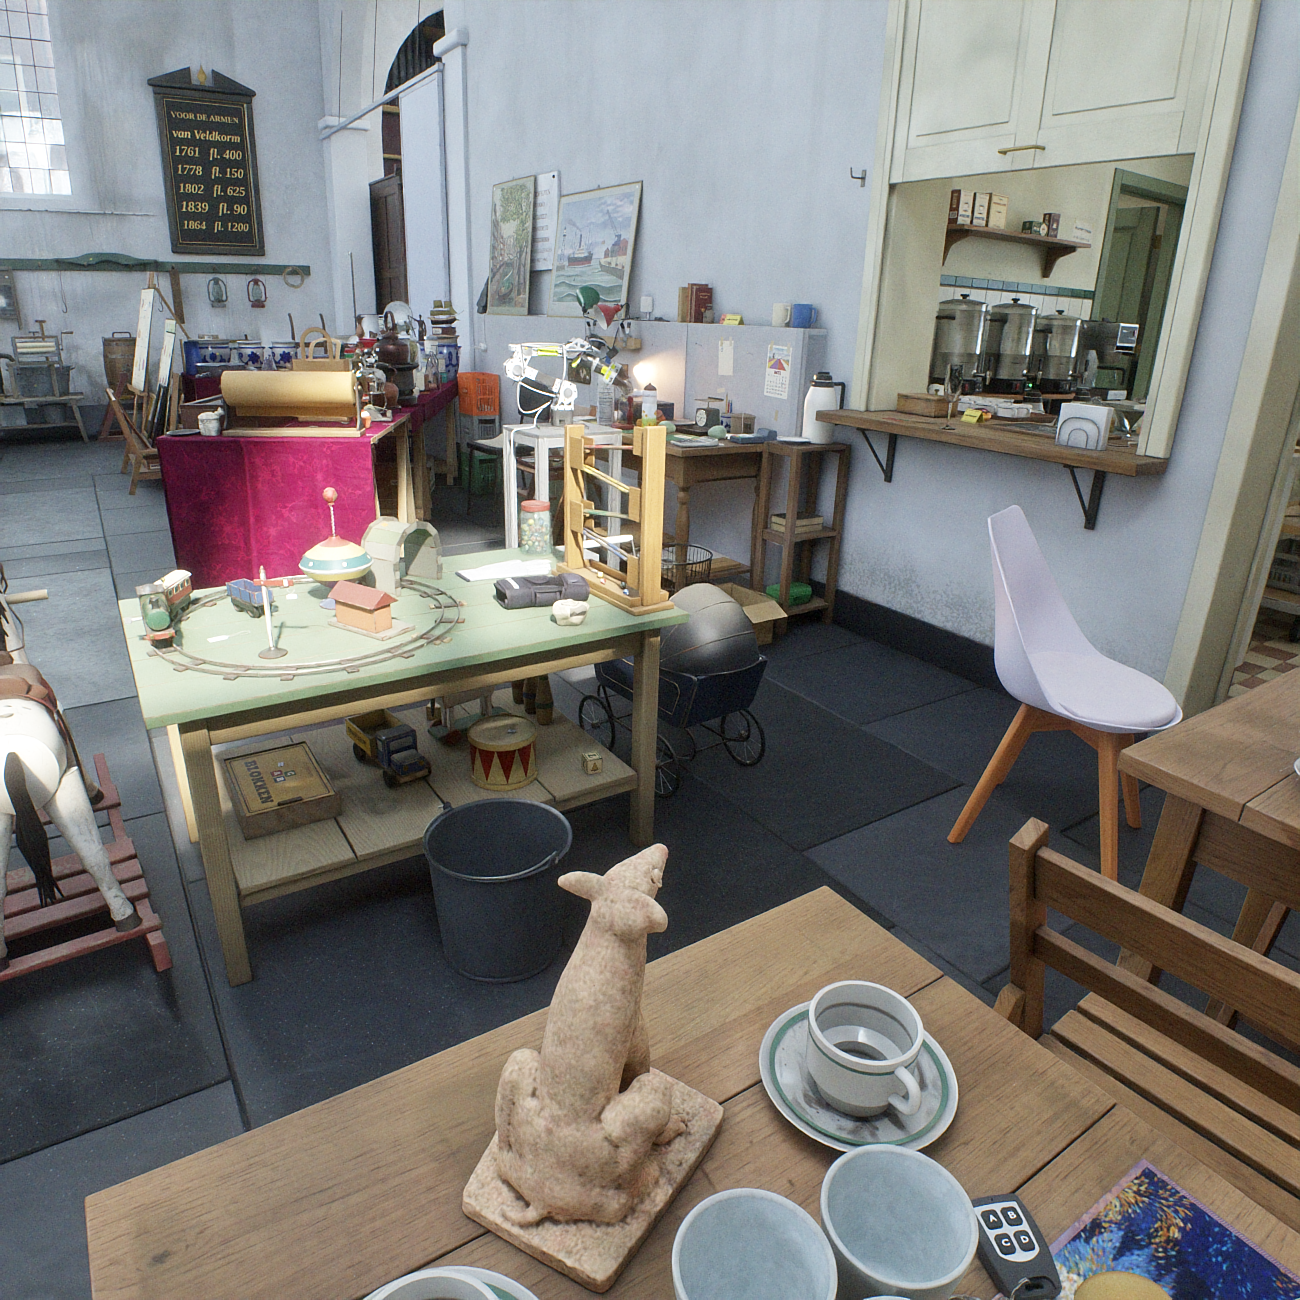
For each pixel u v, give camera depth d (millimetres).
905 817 2332
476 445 5236
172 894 1922
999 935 1885
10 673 1631
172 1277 469
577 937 1846
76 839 1571
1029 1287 472
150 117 7908
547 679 2271
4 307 7696
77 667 3091
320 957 1756
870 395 3401
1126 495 2624
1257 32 2094
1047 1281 474
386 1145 558
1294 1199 806
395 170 8305
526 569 2214
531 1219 494
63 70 7426
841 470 3538
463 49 5795
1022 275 4626
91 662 3138
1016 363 4390
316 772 1923
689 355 4136
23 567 4233
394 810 1893
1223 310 2299
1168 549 2545
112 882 1616
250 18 8080
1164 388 2424
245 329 8962
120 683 2975
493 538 5010
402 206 8633
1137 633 2670
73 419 8355
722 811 2336
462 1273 419
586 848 2156
